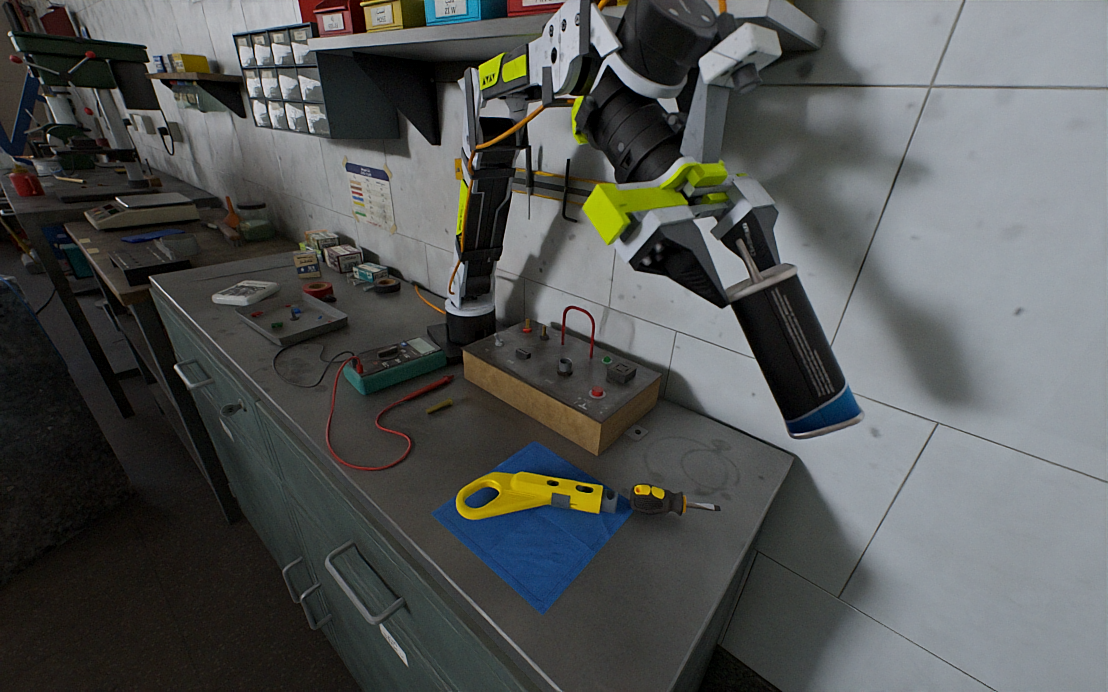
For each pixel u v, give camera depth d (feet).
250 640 3.895
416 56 2.447
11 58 4.855
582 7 1.044
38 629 3.887
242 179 5.591
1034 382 1.438
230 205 5.342
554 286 2.690
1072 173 1.240
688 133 1.007
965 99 1.325
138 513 4.998
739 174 1.245
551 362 2.252
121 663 3.690
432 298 3.439
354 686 3.629
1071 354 1.362
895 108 1.432
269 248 4.776
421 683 1.975
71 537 4.689
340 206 4.131
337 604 2.737
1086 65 1.164
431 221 3.281
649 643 1.267
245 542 4.743
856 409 0.915
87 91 10.328
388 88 2.572
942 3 1.290
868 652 2.153
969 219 1.407
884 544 1.927
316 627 2.968
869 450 1.836
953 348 1.544
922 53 1.350
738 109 1.725
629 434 2.078
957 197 1.408
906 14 1.344
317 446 1.919
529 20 1.522
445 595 1.447
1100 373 1.335
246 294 3.146
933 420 1.657
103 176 7.348
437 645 1.625
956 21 1.287
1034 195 1.300
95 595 4.171
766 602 2.455
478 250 2.297
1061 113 1.217
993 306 1.440
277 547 3.765
